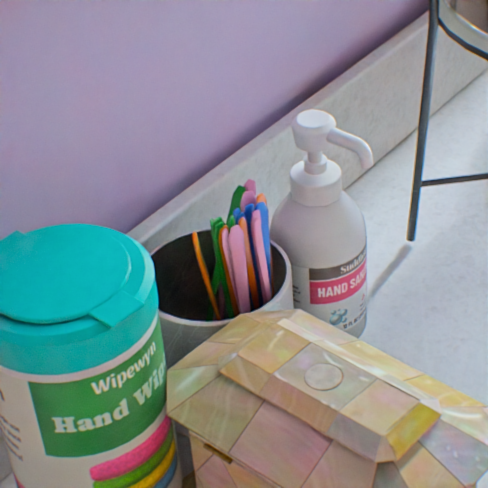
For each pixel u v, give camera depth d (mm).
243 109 908
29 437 656
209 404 656
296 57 942
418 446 610
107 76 771
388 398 625
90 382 627
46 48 718
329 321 835
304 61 954
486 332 862
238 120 907
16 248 663
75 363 616
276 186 929
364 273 836
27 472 681
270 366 651
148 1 778
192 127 863
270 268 765
